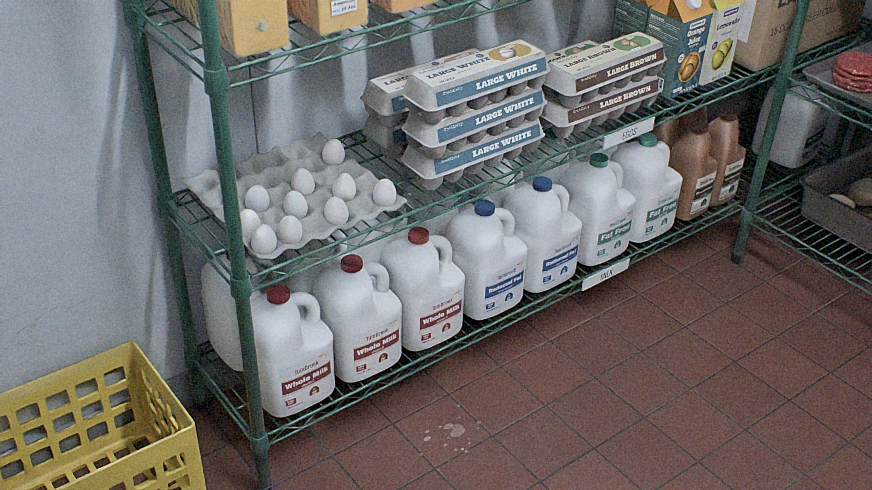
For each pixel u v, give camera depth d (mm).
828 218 2427
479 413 2147
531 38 2241
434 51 2079
